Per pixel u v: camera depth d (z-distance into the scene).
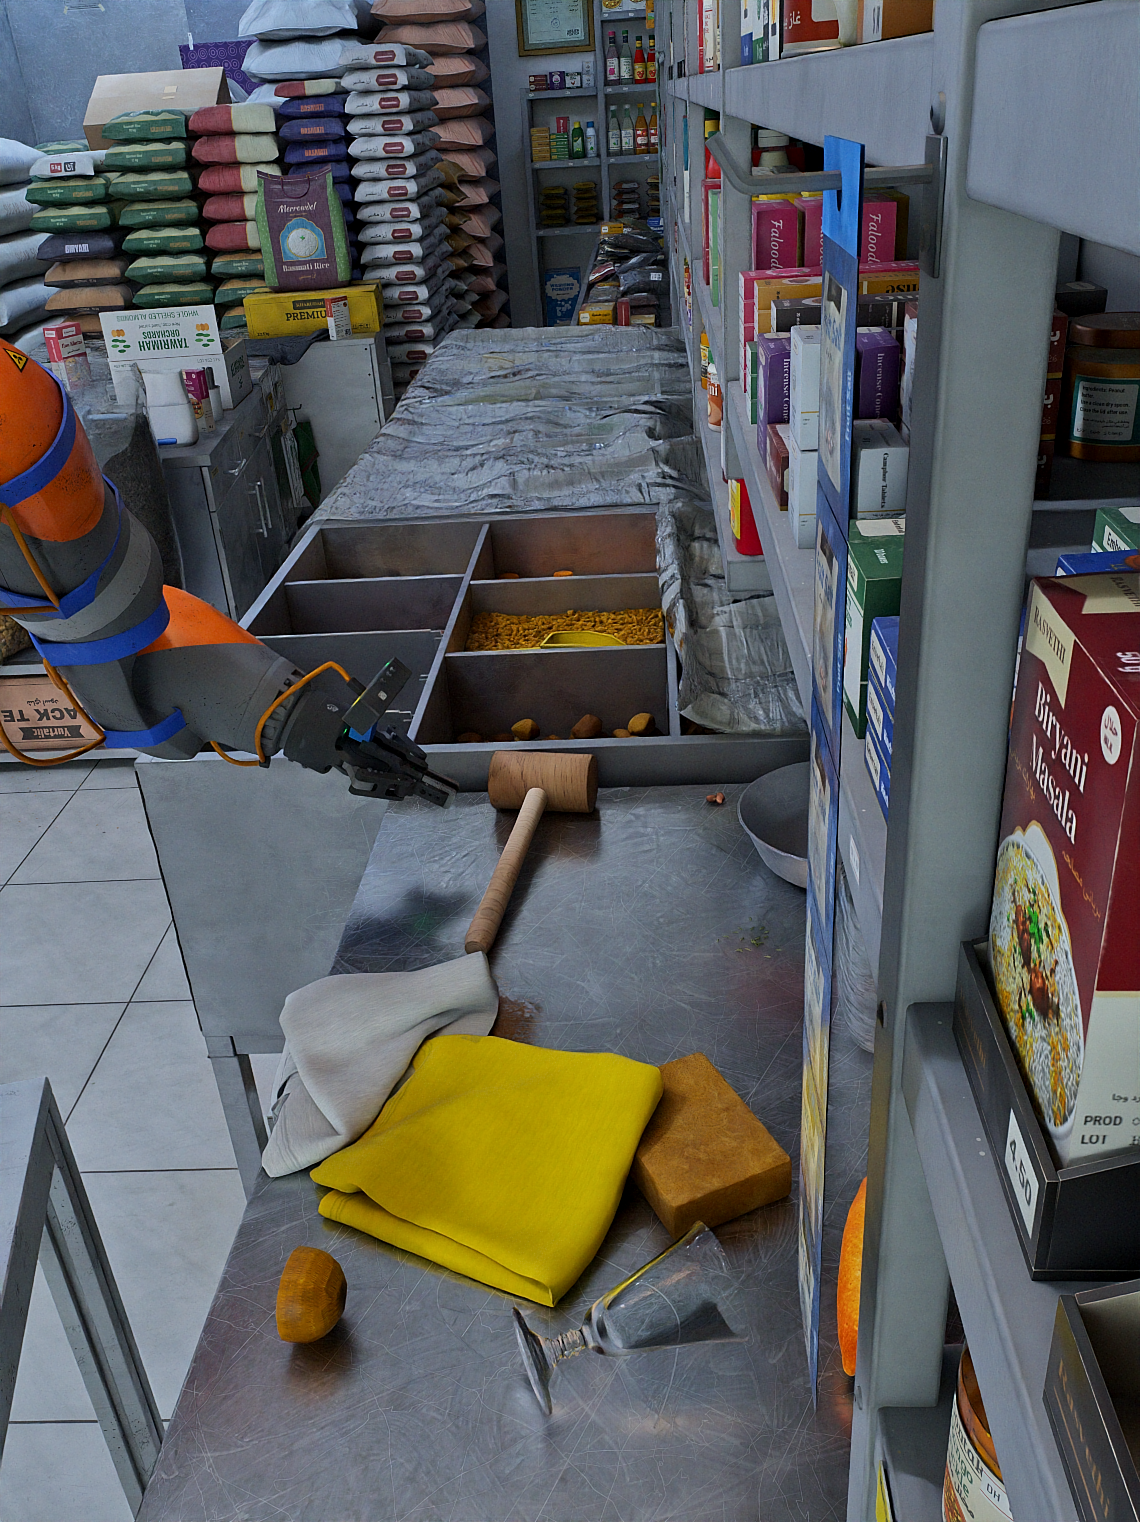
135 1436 1.152
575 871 1.275
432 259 5.067
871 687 0.497
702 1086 0.939
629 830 1.338
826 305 0.321
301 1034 1.041
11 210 5.515
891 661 0.455
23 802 3.307
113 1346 1.098
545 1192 0.885
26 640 3.353
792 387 0.756
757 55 0.928
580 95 6.564
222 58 6.892
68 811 3.247
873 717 0.494
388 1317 0.821
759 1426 0.738
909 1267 0.440
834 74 0.469
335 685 1.821
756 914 1.189
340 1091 0.974
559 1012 1.081
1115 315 0.890
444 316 5.299
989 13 0.267
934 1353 0.460
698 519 2.164
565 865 1.286
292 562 2.081
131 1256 1.958
